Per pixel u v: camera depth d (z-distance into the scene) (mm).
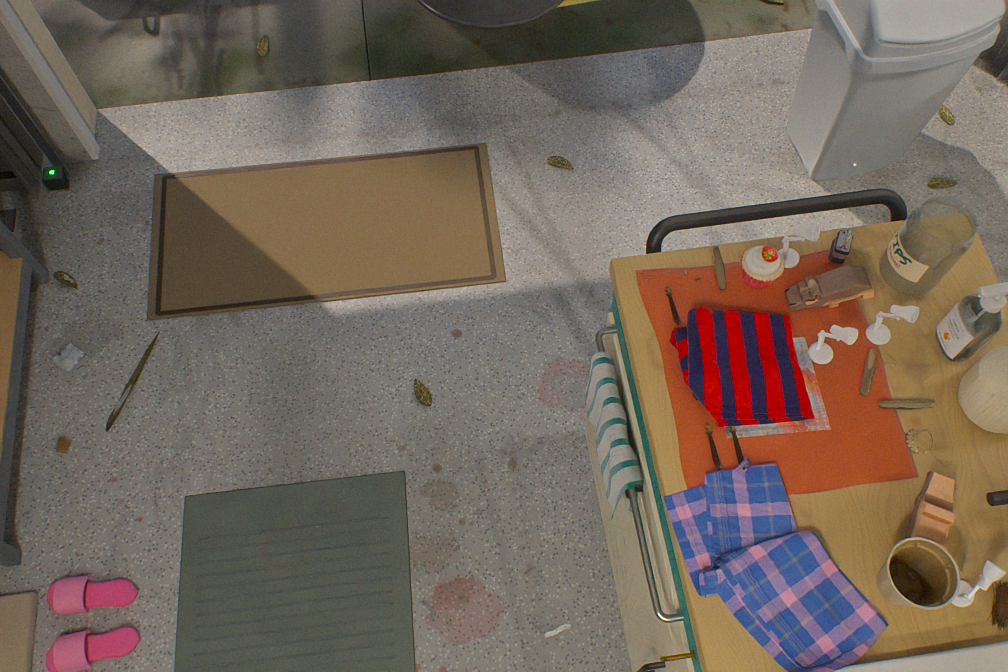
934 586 1248
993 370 1319
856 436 1381
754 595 1268
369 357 2462
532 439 2354
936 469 1359
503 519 2259
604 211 2676
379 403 2401
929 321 1470
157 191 2704
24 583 2196
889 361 1438
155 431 2369
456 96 2874
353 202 2686
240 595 2175
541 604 2167
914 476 1352
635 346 1451
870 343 1451
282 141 2794
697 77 2904
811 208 1585
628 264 1521
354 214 2667
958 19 2198
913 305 1483
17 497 2292
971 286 1499
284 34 2990
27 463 2332
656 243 1577
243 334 2495
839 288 1426
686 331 1450
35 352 2473
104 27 3004
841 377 1425
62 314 2525
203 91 2882
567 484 2299
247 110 2848
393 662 2106
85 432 2369
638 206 2684
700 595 1268
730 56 2942
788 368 1419
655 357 1442
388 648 2120
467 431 2364
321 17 3024
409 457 2333
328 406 2398
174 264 2590
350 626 2142
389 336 2491
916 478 1353
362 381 2430
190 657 2114
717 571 1271
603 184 2720
